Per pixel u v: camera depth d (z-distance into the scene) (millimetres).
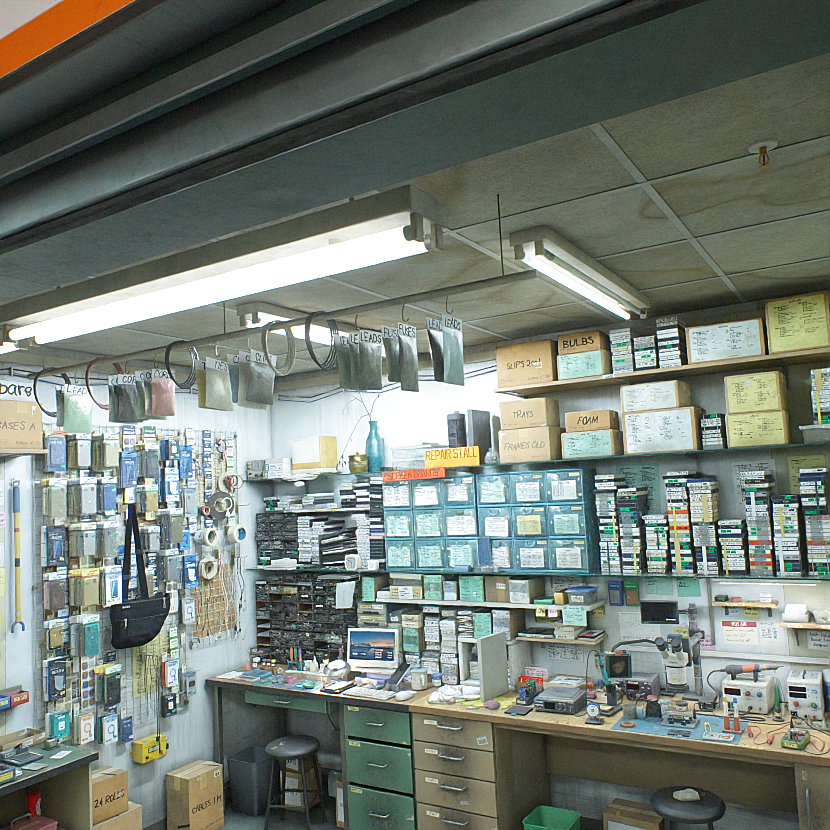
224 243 1488
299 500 4799
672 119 1686
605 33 559
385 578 4393
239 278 1486
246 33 683
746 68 768
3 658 3448
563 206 2189
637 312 3273
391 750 3743
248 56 675
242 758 4506
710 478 3454
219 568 4601
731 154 1889
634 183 2044
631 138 1770
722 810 3038
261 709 4798
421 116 833
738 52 738
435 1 616
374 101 653
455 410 4366
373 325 3655
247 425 4917
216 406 2580
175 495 4217
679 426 3432
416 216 1276
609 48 719
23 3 760
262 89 713
